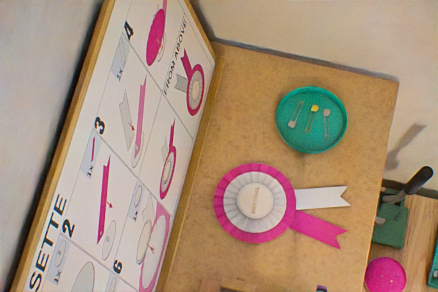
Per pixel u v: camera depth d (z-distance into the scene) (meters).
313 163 1.079
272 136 1.091
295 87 1.114
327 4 1.001
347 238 1.047
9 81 0.622
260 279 1.029
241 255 1.039
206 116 1.085
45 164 0.765
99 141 0.818
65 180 0.763
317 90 1.106
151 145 0.942
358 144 1.088
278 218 1.048
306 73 1.121
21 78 0.647
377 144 1.088
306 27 1.063
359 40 1.062
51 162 0.783
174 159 1.015
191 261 1.036
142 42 0.883
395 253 1.429
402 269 1.390
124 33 0.839
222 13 1.079
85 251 0.821
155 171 0.963
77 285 0.814
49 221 0.746
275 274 1.031
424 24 0.993
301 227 1.049
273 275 1.031
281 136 1.080
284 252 1.041
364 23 1.022
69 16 0.736
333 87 1.114
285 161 1.080
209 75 1.095
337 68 1.145
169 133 0.988
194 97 1.053
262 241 1.041
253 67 1.123
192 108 1.051
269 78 1.118
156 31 0.914
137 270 0.951
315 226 1.050
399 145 1.338
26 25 0.632
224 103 1.105
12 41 0.610
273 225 1.045
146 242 0.965
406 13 0.980
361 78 1.119
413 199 1.461
